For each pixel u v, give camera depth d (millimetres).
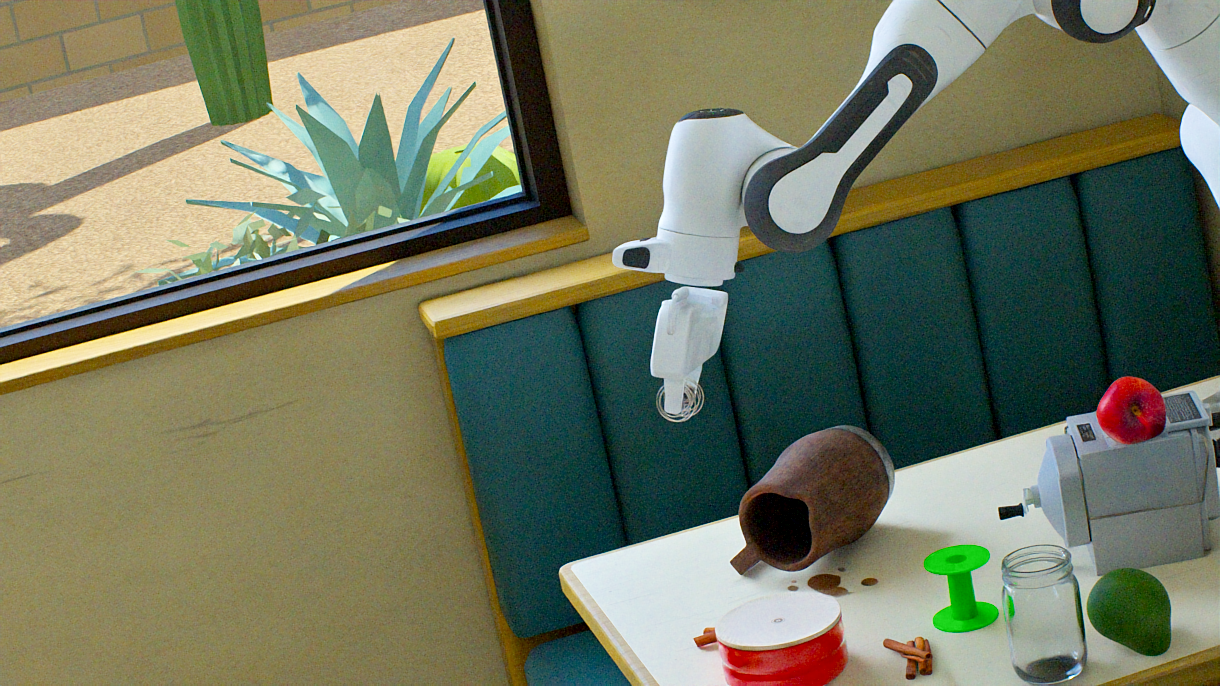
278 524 3710
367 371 3689
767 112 3746
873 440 3005
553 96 3711
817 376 3705
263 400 3661
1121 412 2703
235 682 3751
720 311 2946
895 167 3816
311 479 3707
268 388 3659
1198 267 3820
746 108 3737
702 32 3693
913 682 2630
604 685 3482
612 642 2882
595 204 3715
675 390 2845
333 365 3675
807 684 2649
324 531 3730
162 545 3674
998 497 3052
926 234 3711
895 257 3704
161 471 3648
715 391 3674
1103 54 3857
